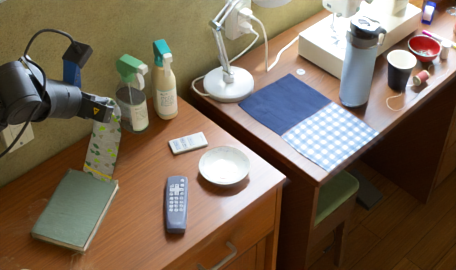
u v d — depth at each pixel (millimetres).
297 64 1877
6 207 1478
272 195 1563
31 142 1534
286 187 1710
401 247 2299
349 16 1743
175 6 1647
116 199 1499
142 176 1549
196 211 1474
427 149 2287
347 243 2317
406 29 1943
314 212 1690
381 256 2274
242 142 1766
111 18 1515
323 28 1875
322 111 1733
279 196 1590
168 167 1569
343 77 1695
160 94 1627
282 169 1683
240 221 1517
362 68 1638
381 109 1742
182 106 1722
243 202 1493
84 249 1386
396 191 2487
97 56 1547
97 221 1427
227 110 1740
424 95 1784
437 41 1964
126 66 1517
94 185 1497
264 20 1945
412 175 2412
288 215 1772
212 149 1581
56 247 1400
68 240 1385
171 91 1626
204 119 1687
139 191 1516
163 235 1427
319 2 2103
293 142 1654
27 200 1494
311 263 2259
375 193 2438
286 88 1798
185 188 1495
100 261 1376
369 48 1597
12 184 1529
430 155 2289
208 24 1639
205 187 1525
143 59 1667
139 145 1621
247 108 1744
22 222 1448
